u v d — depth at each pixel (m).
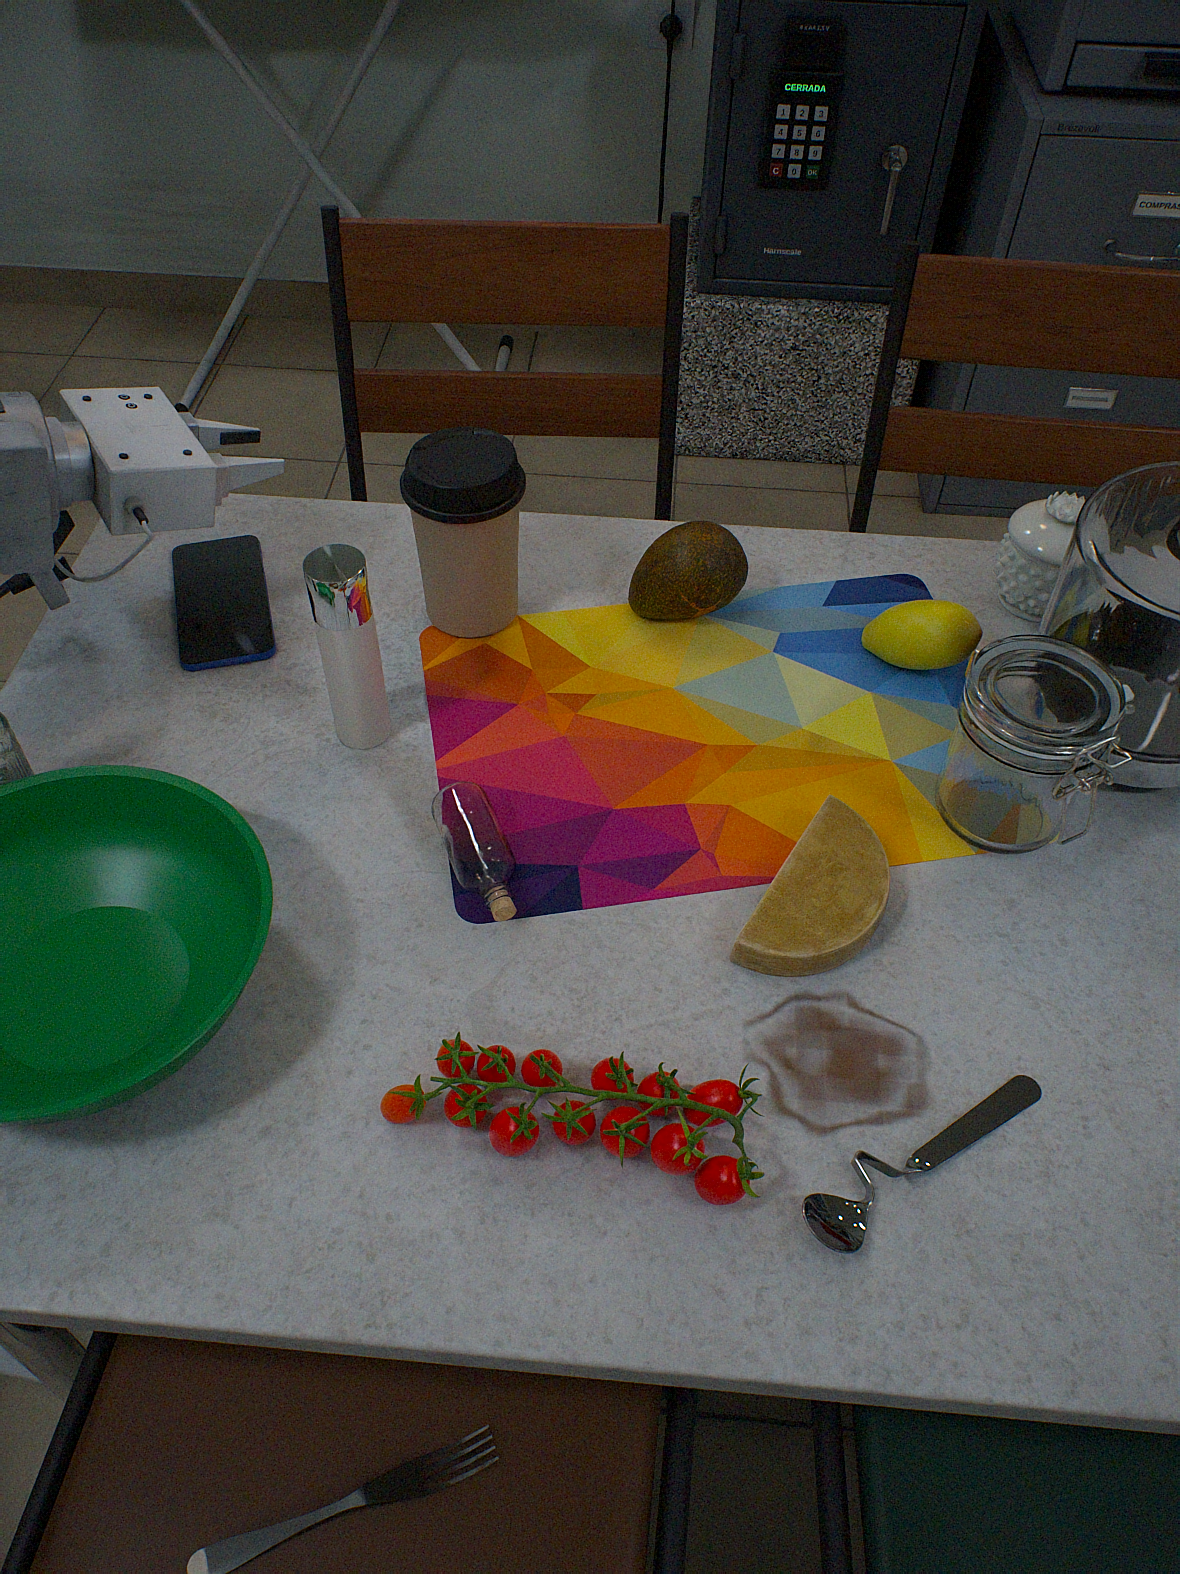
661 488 1.358
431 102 2.396
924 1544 0.791
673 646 0.960
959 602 1.001
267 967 0.762
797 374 2.266
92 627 0.967
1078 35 1.766
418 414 1.314
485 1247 0.649
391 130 2.442
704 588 0.931
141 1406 0.838
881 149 1.989
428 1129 0.693
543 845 0.828
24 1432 1.256
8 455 0.785
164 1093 0.705
